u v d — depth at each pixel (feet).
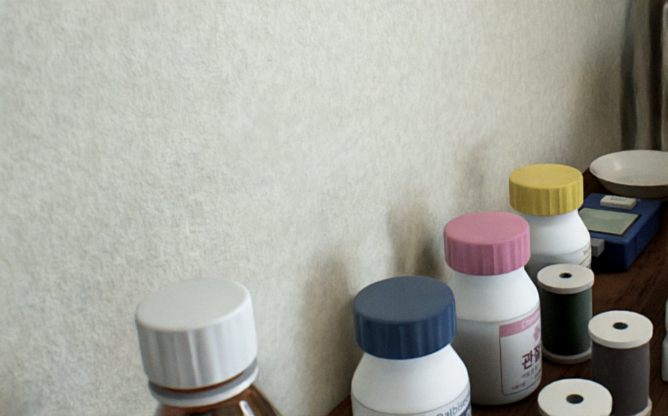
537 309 1.296
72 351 0.874
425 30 1.521
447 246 1.272
